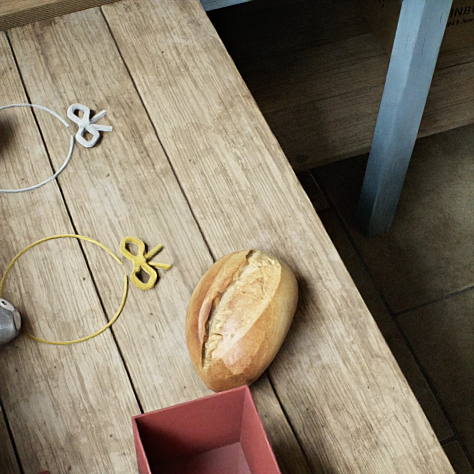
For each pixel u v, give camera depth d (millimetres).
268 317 884
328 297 985
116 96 1131
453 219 2121
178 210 1040
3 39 1181
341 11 2140
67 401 905
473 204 2149
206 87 1146
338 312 976
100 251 1005
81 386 915
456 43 2072
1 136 1089
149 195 1049
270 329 884
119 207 1038
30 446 876
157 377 925
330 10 2140
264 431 774
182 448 856
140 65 1162
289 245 1020
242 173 1073
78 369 925
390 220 2054
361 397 922
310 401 917
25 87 1140
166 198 1048
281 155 1090
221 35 2076
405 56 1655
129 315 962
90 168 1067
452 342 1942
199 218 1035
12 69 1151
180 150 1088
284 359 942
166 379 924
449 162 2216
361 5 2130
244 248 1015
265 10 2130
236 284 897
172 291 981
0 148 1079
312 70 2027
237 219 1036
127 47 1179
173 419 800
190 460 873
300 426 902
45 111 1113
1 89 1131
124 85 1142
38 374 920
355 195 2147
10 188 1047
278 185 1065
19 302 965
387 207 2006
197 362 897
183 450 860
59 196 1043
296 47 2065
